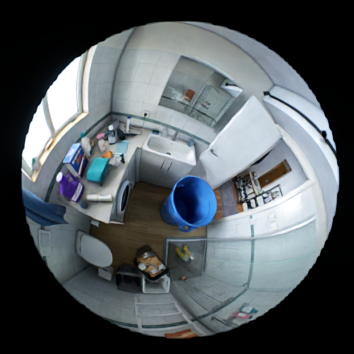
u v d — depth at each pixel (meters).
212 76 0.410
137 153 0.983
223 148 1.088
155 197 1.618
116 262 0.778
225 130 0.882
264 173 2.020
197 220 1.188
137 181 1.575
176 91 0.586
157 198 1.625
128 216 1.260
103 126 0.792
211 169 1.460
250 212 0.962
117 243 0.963
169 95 0.622
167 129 1.055
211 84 0.485
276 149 1.617
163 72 0.469
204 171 1.536
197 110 0.749
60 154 0.262
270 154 1.841
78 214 0.590
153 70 0.434
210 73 0.386
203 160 1.344
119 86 0.514
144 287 0.567
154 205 1.540
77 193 0.375
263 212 0.783
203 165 1.428
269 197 1.712
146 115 0.910
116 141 0.801
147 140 0.989
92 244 0.520
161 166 1.114
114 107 0.744
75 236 0.437
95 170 0.489
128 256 0.929
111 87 0.473
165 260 1.113
